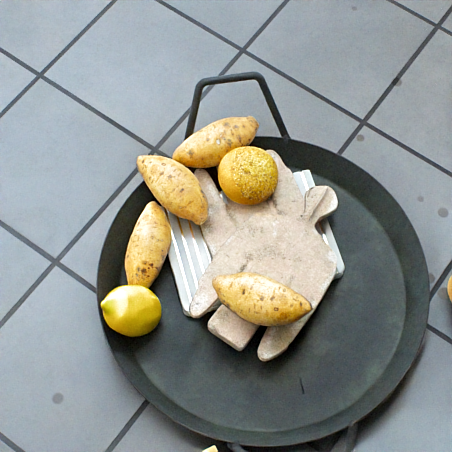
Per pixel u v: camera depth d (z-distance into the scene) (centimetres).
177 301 111.1
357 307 111.2
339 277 112.7
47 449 103.0
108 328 106.9
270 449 103.5
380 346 109.0
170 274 112.7
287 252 108.7
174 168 111.2
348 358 108.3
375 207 116.3
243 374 107.2
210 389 106.3
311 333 109.6
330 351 108.6
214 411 105.2
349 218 116.5
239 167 110.3
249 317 101.6
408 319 109.9
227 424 104.5
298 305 100.7
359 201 117.5
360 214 116.8
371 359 108.3
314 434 101.9
